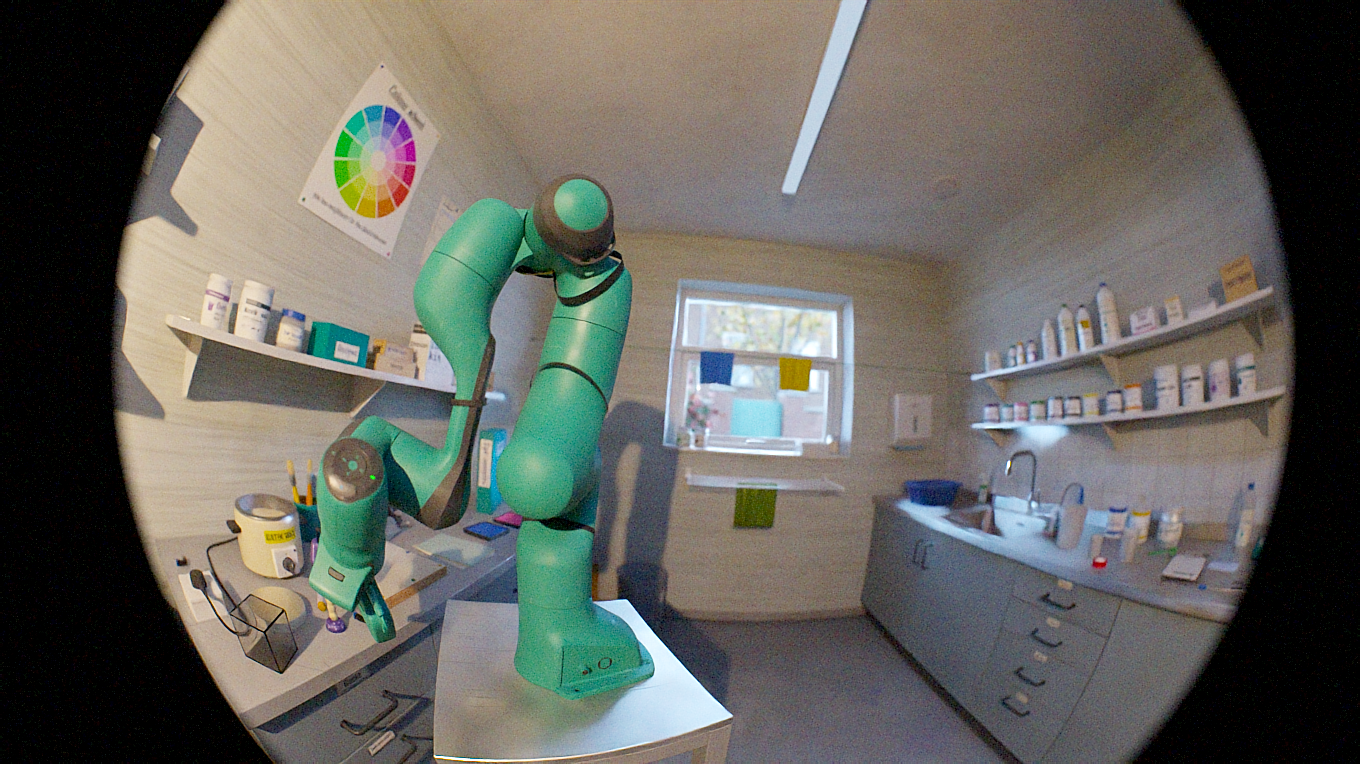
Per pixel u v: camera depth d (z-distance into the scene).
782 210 2.031
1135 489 0.638
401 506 0.299
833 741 0.826
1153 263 0.614
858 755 0.712
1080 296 1.082
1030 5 0.419
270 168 0.329
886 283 2.403
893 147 1.342
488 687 0.292
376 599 0.242
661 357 2.301
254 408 0.378
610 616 0.453
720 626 1.897
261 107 0.223
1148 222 0.603
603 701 0.332
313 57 0.301
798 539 2.092
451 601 0.474
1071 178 1.026
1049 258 1.284
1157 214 0.542
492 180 1.382
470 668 0.317
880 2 0.673
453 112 0.980
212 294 0.208
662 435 2.213
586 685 0.352
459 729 0.194
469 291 0.360
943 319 2.360
